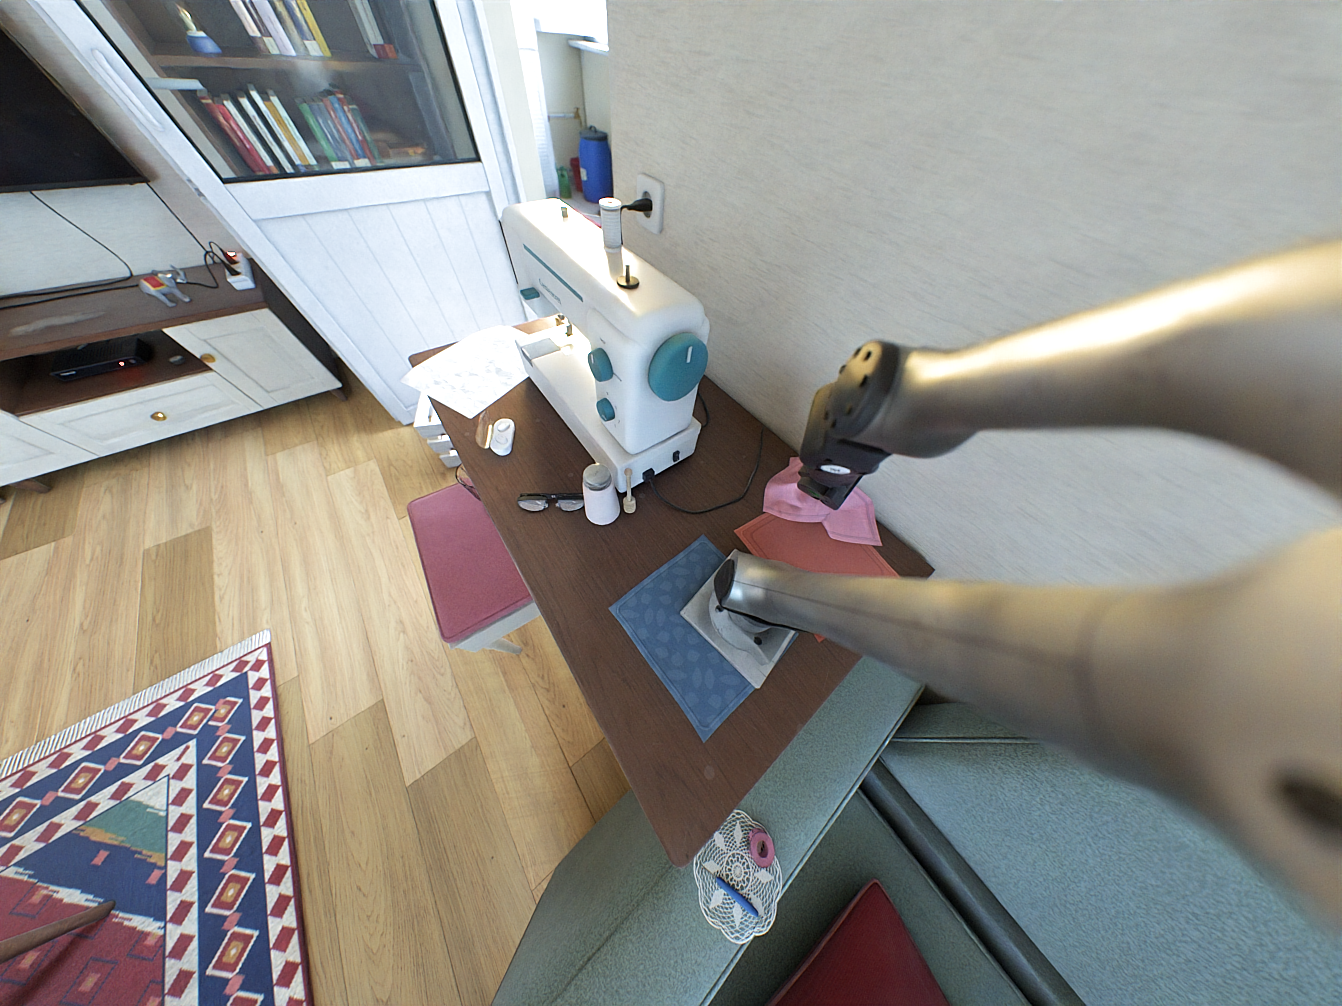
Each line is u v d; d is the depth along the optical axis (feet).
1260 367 0.213
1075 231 0.914
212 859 2.540
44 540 3.770
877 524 1.812
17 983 2.181
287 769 2.871
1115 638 0.201
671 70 1.611
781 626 1.175
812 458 0.902
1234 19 0.653
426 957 2.379
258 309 3.982
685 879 1.334
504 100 3.607
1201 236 0.780
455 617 2.261
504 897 2.563
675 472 1.905
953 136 1.007
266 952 2.323
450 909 2.510
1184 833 1.000
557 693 3.331
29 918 2.326
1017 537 1.377
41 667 3.131
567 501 1.688
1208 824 0.165
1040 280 1.005
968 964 1.612
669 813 1.101
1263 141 0.683
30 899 2.371
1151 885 1.122
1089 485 1.131
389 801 2.809
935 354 0.551
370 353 4.223
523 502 1.668
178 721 2.970
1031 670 0.253
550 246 1.316
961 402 0.451
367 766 2.920
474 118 3.373
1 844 2.501
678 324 1.132
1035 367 0.345
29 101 3.022
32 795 2.652
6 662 3.132
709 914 1.281
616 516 1.675
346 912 2.464
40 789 2.674
